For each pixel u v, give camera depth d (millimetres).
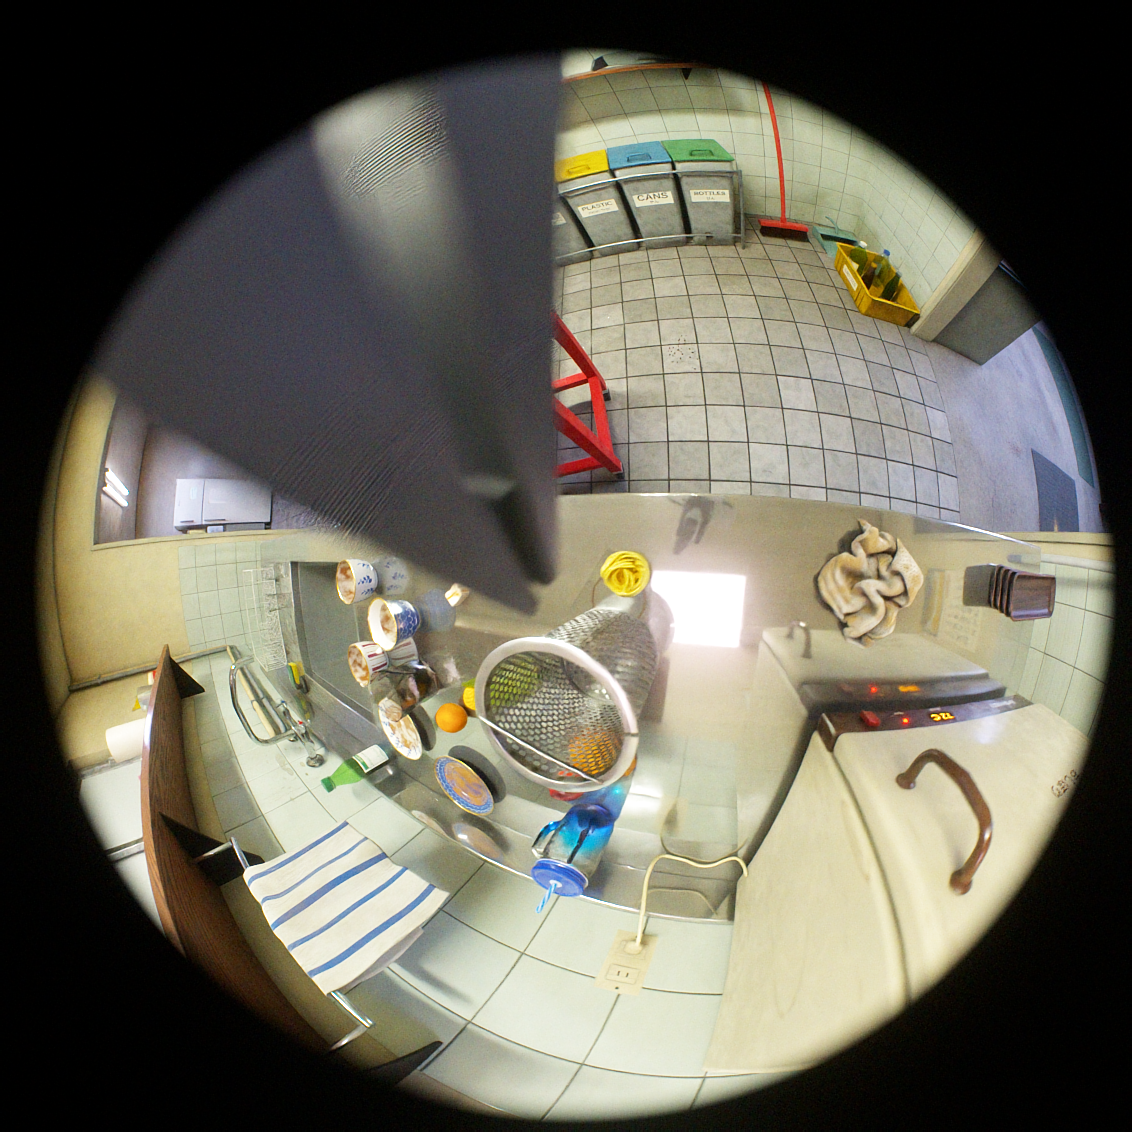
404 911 191
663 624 328
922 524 193
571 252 972
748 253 733
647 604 333
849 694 248
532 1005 125
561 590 370
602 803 386
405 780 563
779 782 286
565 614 372
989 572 140
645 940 240
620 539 336
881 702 229
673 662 328
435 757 521
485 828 466
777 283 732
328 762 568
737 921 210
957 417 475
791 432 882
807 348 773
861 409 733
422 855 384
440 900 223
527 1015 106
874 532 207
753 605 289
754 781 300
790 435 886
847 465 808
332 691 724
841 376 740
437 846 415
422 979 132
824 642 260
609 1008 121
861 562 213
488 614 416
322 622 879
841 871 100
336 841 262
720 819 320
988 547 138
